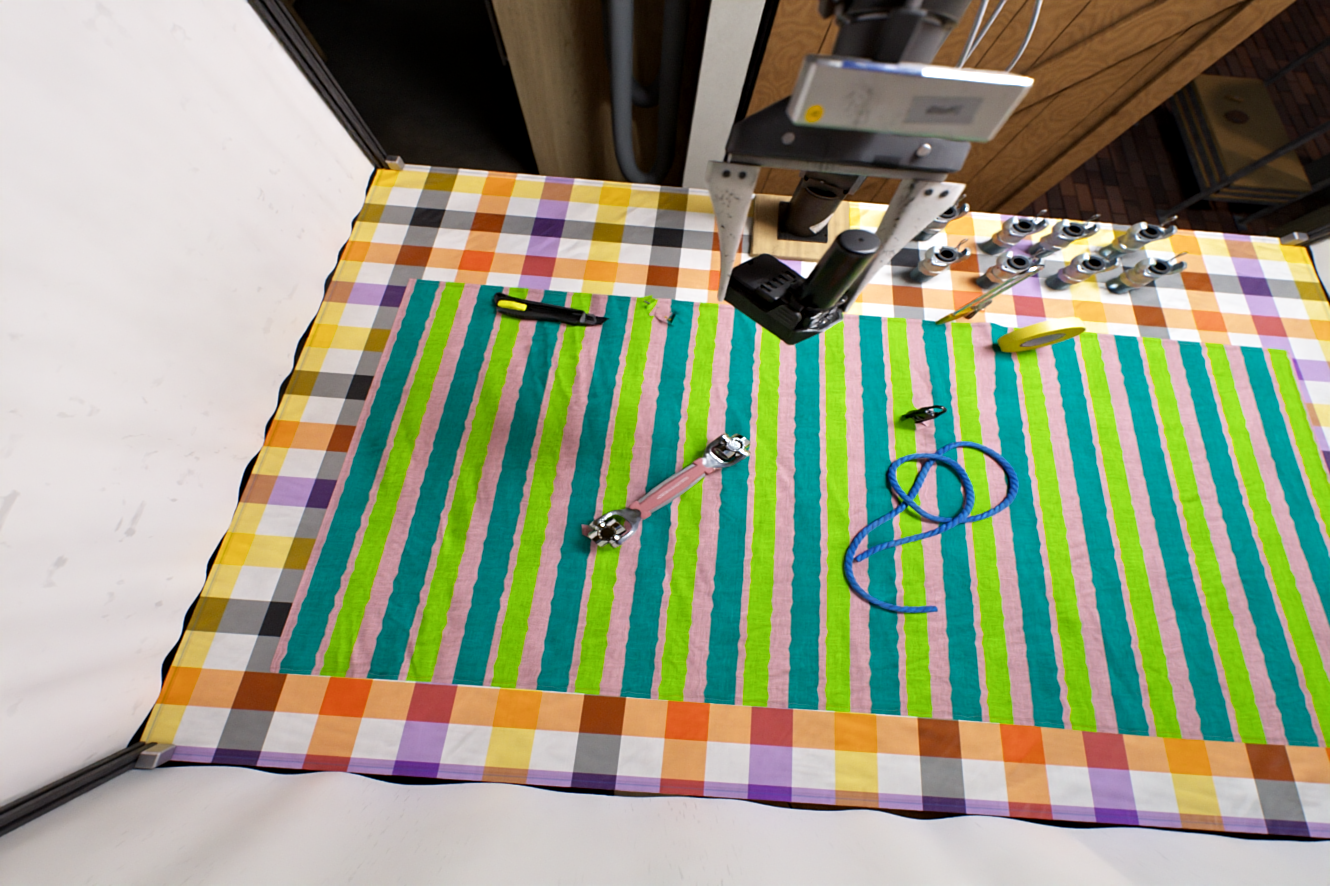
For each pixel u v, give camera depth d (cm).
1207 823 45.5
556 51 124.0
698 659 48.4
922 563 52.5
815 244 65.3
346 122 59.9
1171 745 47.6
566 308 60.1
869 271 28.5
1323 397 61.7
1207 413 60.1
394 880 32.7
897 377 60.1
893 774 45.8
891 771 45.9
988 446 57.5
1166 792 46.2
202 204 43.7
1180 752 47.4
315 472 53.4
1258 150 169.7
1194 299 66.1
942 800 45.3
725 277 29.5
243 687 46.1
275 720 45.3
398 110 187.9
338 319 59.9
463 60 198.7
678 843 38.3
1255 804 46.2
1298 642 51.3
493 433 55.6
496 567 50.6
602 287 63.0
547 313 60.3
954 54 89.6
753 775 45.4
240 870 32.3
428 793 42.8
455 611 49.1
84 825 35.7
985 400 59.5
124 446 40.3
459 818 39.2
